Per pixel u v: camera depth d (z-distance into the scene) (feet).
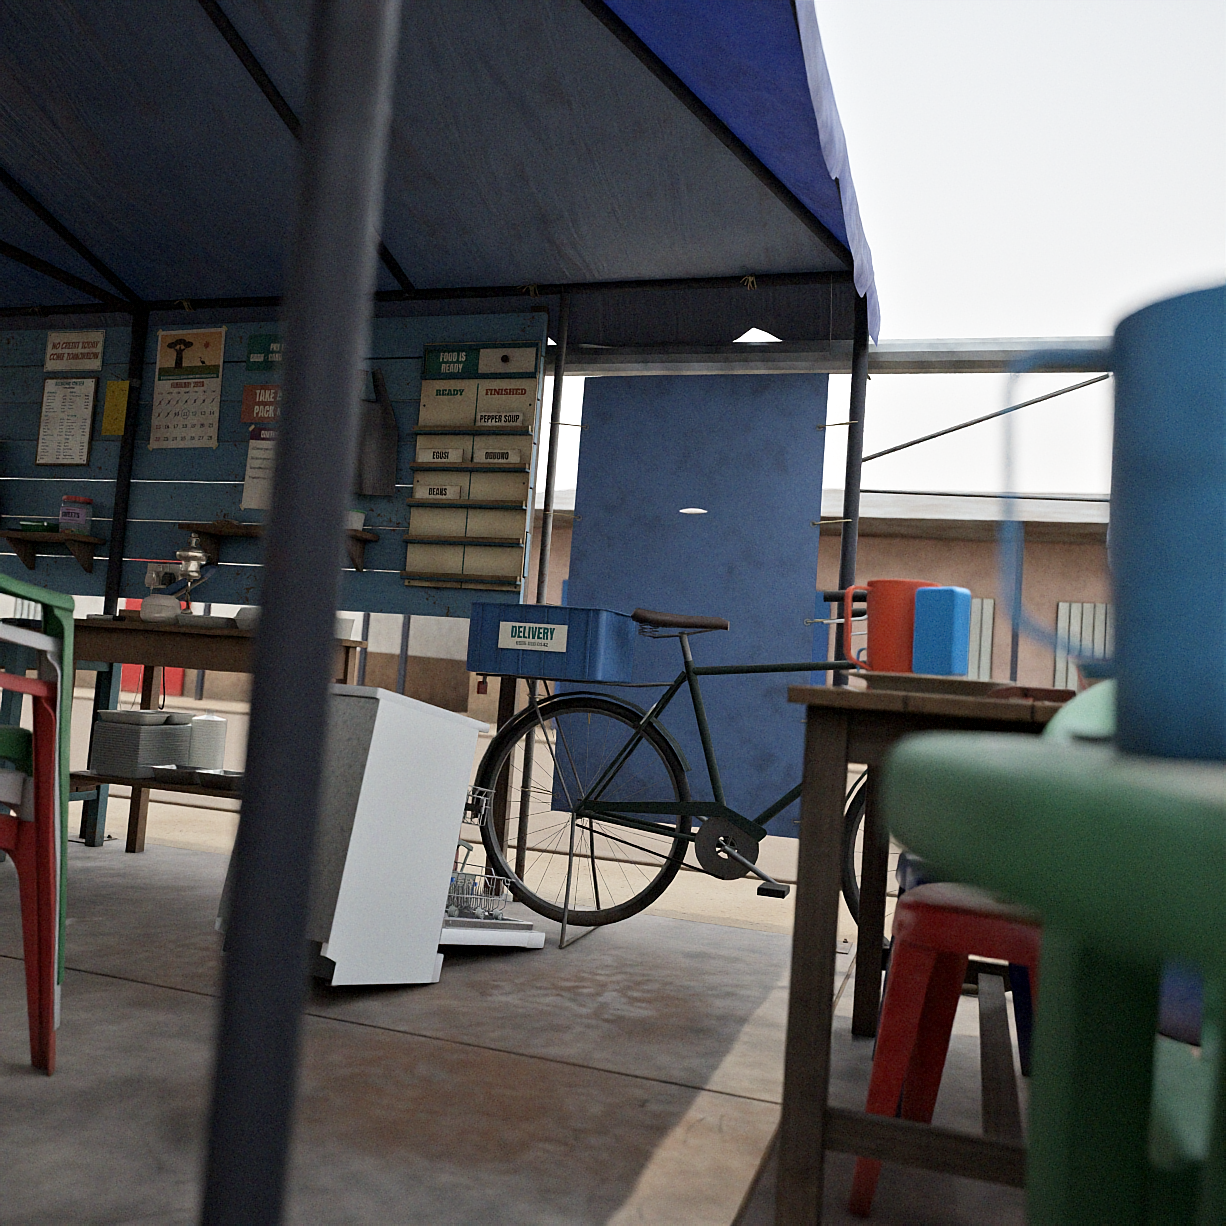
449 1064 6.690
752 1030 7.811
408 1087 6.276
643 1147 5.703
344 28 2.060
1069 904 0.998
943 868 1.236
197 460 13.421
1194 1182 2.537
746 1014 8.187
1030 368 1.632
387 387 12.702
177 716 12.189
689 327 11.902
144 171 11.017
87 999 7.400
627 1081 6.629
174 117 10.327
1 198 12.153
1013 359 10.793
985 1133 4.804
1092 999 2.660
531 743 11.709
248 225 11.698
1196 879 0.870
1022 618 1.573
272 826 1.965
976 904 5.364
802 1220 4.666
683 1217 4.983
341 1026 7.238
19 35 9.748
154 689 12.921
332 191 2.041
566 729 11.630
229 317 13.617
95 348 14.033
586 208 10.707
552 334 12.451
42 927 6.164
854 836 9.575
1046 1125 2.715
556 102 9.520
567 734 11.622
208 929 9.502
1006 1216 5.231
